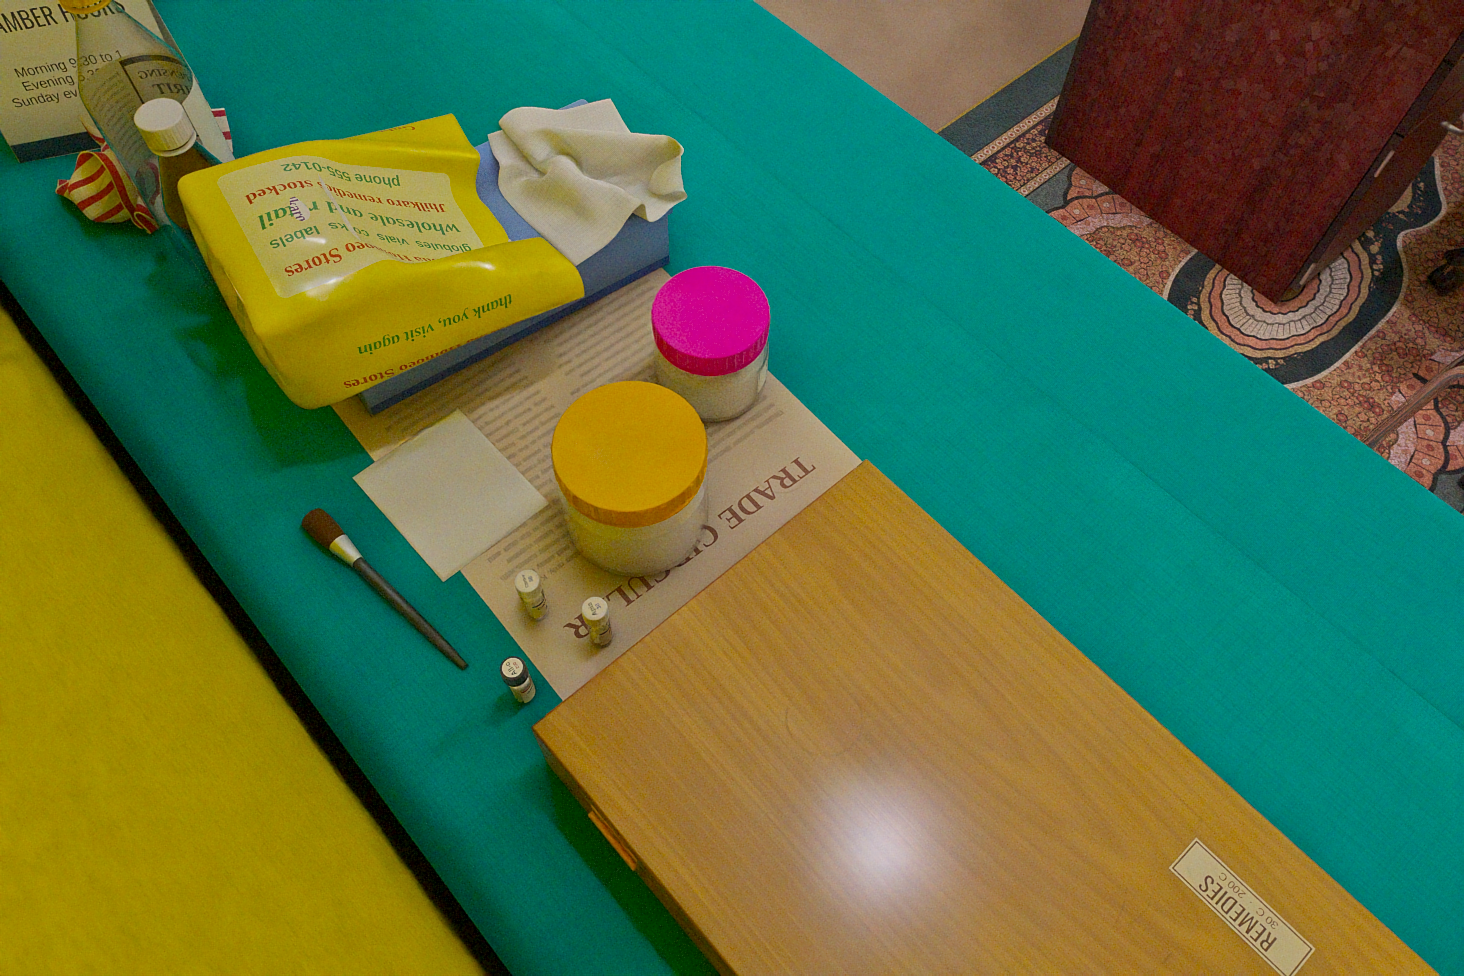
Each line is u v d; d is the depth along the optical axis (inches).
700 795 23.95
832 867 23.22
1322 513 30.66
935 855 23.36
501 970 31.57
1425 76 63.94
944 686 25.21
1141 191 84.73
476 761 27.02
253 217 26.99
